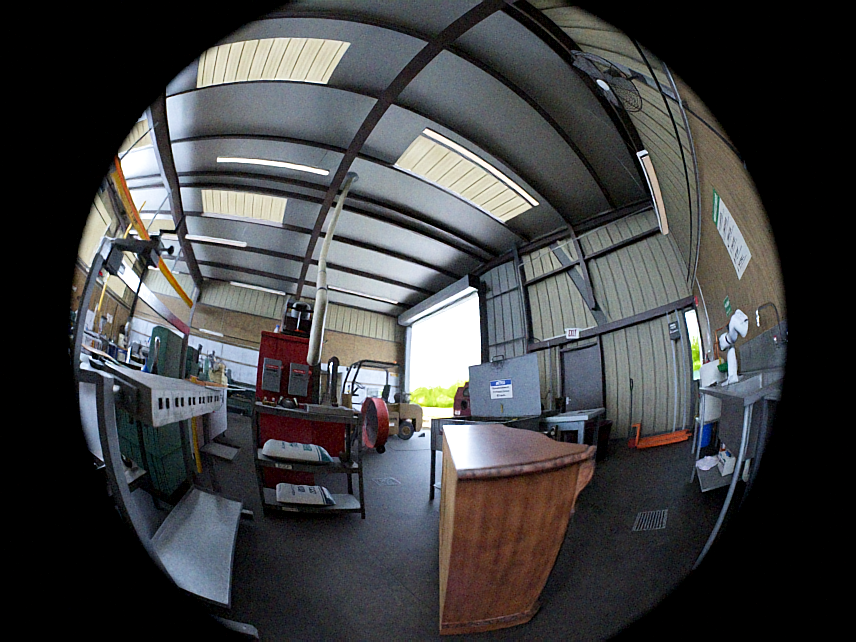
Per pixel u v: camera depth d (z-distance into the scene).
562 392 4.427
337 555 0.836
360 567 0.758
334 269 7.190
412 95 2.126
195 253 4.886
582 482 0.458
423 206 5.141
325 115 2.317
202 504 0.539
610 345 3.762
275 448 1.326
